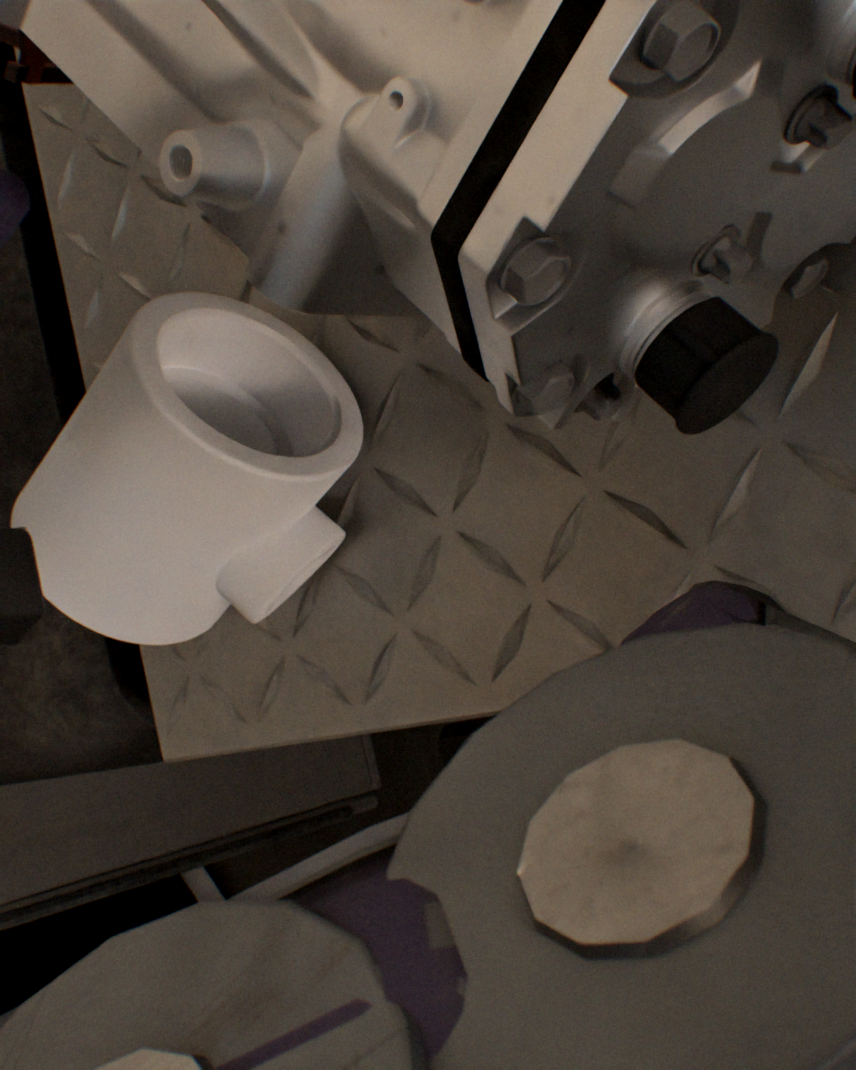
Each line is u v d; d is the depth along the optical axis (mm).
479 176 265
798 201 309
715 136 264
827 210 322
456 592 464
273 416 496
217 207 336
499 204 263
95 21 355
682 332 302
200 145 312
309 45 298
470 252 270
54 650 639
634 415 409
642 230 274
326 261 314
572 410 324
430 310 320
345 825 1931
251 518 446
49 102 599
